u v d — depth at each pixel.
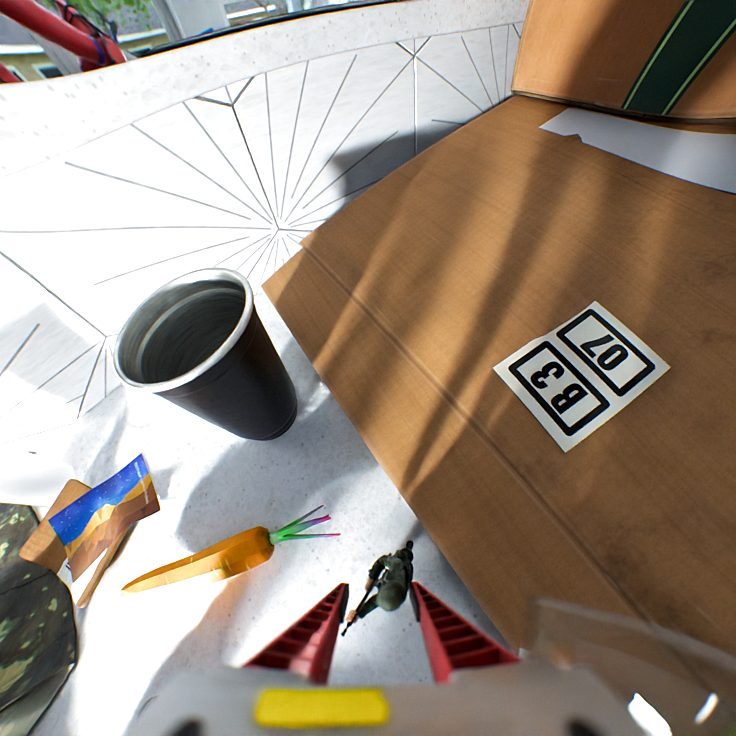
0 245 0.176
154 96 0.162
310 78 0.240
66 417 0.296
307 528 0.222
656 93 0.226
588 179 0.238
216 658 0.177
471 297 0.231
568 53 0.250
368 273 0.277
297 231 0.356
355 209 0.324
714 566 0.119
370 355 0.239
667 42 0.209
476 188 0.277
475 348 0.214
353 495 0.232
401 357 0.231
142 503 0.241
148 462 0.268
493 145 0.297
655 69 0.219
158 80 0.157
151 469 0.264
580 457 0.164
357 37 0.209
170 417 0.293
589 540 0.145
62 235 0.199
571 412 0.174
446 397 0.207
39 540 0.217
